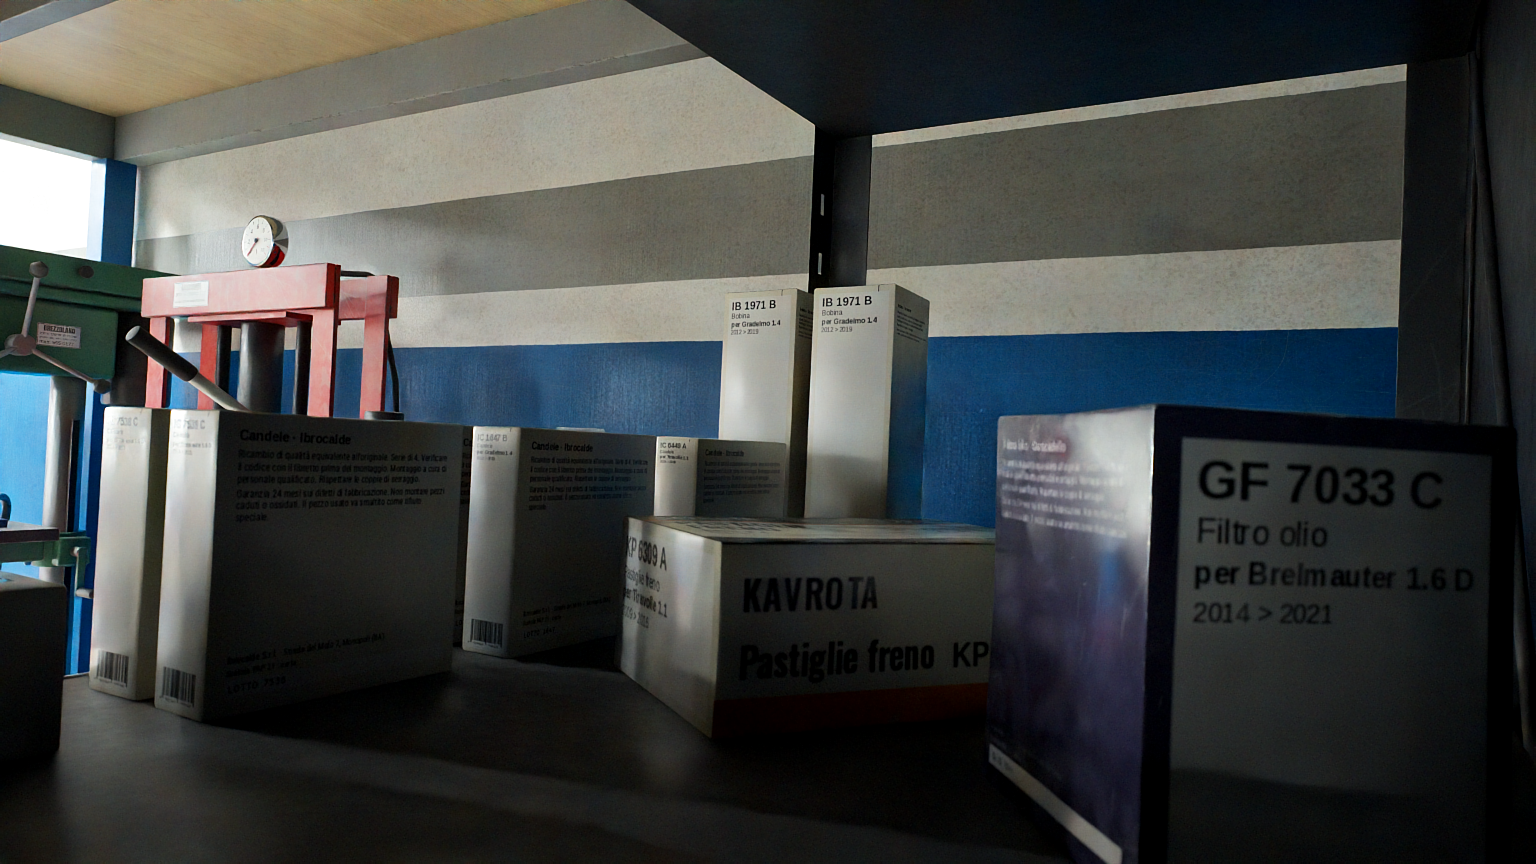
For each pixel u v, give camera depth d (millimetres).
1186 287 1375
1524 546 394
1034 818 249
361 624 352
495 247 2051
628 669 388
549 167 1984
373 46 2125
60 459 2340
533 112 2012
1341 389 1277
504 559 415
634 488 482
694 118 1809
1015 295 1496
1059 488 246
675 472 535
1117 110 1431
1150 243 1401
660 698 353
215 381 2051
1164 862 202
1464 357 611
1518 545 392
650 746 302
